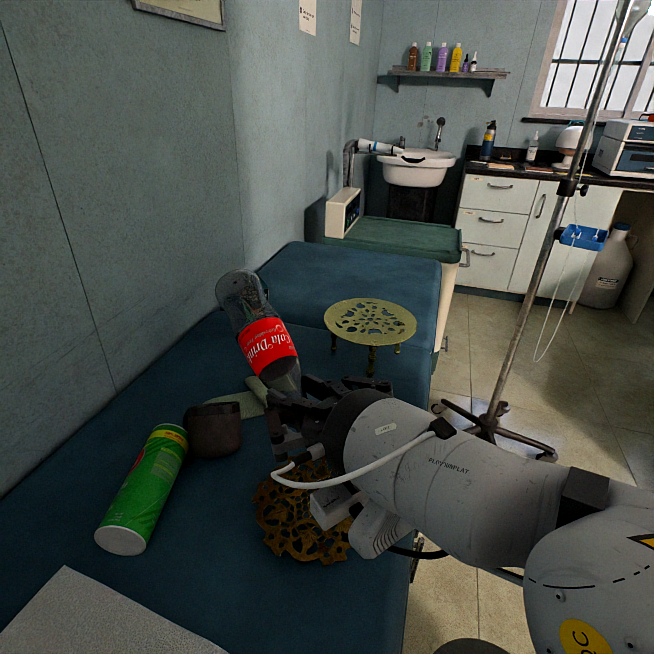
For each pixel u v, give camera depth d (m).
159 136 0.815
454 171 2.938
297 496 0.595
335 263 1.416
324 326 1.066
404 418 0.270
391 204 2.767
